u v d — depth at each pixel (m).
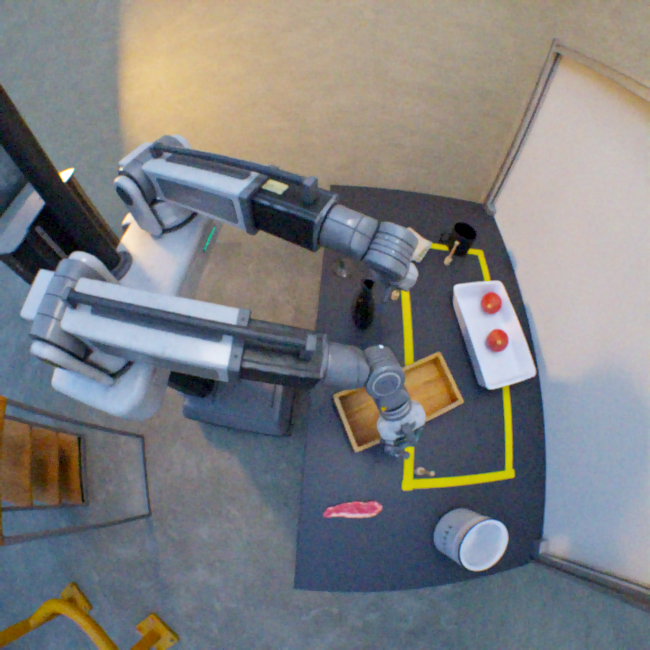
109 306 0.278
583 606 0.291
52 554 0.873
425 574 0.489
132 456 1.293
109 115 0.932
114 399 0.384
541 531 0.496
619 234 0.382
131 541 1.046
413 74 0.833
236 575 1.020
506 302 0.772
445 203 1.048
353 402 0.699
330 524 0.570
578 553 0.334
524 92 0.749
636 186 0.301
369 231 0.368
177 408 1.438
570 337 0.583
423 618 0.865
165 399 1.459
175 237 0.538
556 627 0.325
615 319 0.413
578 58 0.302
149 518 1.132
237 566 1.047
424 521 0.561
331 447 0.659
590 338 0.501
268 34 0.704
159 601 0.877
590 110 0.363
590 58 0.269
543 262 0.714
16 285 1.954
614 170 0.354
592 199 0.455
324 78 0.902
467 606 0.819
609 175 0.374
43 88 0.635
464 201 1.061
